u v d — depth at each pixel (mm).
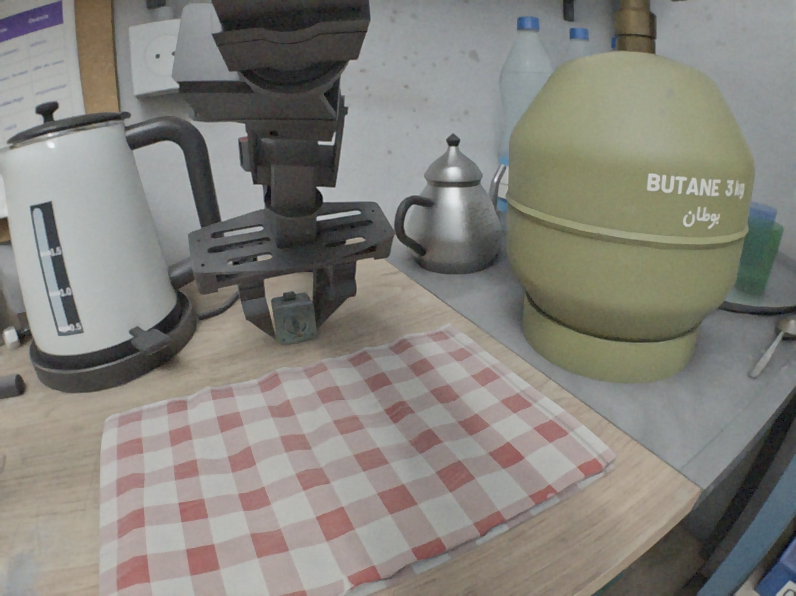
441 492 224
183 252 553
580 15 702
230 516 207
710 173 225
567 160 263
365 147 620
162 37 411
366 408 297
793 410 522
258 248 304
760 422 246
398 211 461
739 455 230
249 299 320
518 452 249
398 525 203
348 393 309
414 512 211
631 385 307
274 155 265
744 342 342
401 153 648
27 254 282
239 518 206
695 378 305
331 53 136
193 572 170
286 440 264
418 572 186
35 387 315
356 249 320
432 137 661
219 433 267
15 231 280
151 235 364
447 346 362
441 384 313
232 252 297
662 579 676
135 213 339
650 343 296
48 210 275
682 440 247
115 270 320
